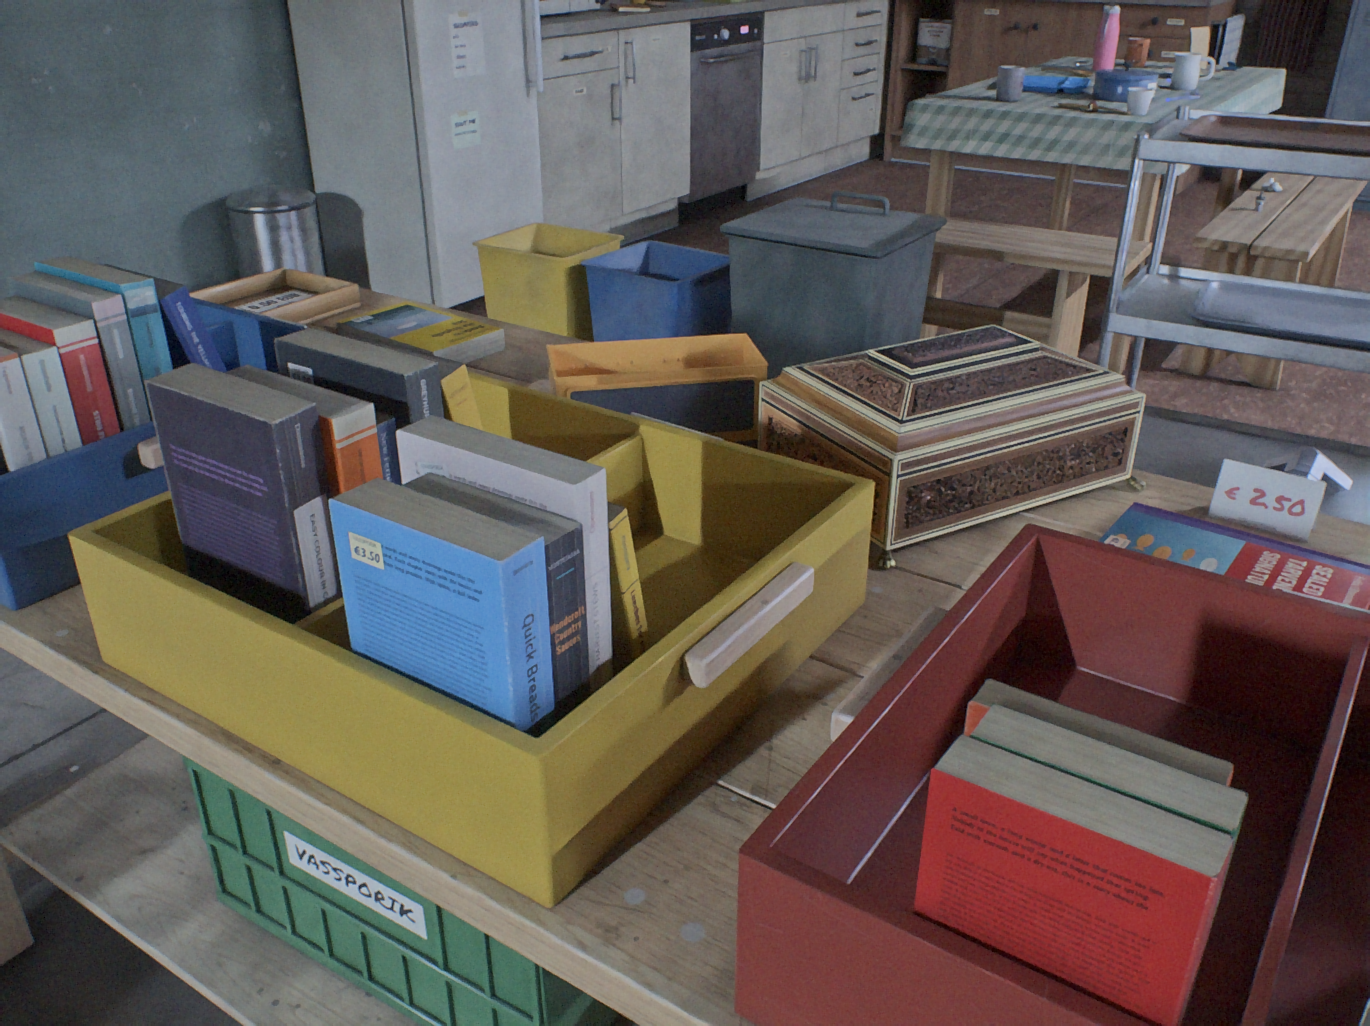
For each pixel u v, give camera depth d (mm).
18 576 928
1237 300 2539
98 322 963
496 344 1482
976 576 985
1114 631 819
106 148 3522
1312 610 736
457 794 663
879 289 2557
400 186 3897
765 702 828
